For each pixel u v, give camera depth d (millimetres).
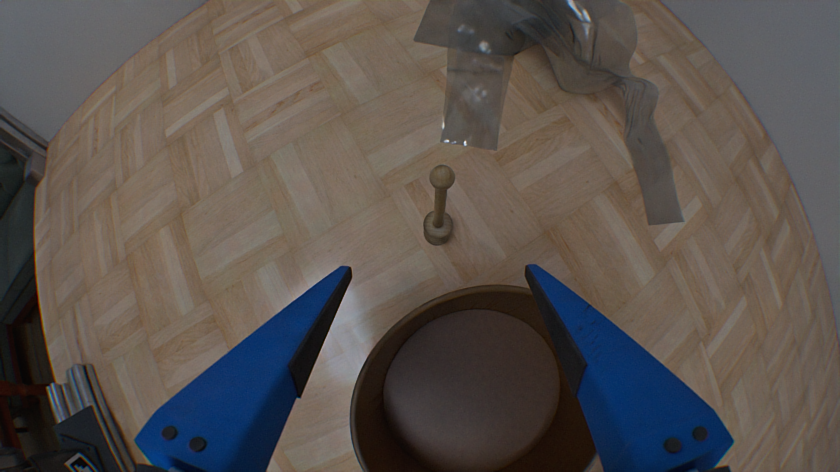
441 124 294
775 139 280
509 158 283
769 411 187
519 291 177
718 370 217
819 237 230
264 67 324
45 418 907
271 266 263
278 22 346
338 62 320
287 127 300
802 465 133
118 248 272
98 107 337
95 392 216
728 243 252
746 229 255
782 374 198
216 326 250
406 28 331
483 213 270
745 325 226
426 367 230
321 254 265
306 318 113
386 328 248
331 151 290
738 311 231
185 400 66
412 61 316
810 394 174
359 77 313
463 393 224
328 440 223
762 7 191
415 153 287
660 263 252
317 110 303
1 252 792
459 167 282
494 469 205
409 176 281
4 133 212
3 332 845
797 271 233
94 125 327
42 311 250
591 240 261
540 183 276
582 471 146
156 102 324
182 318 252
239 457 55
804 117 207
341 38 330
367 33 331
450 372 229
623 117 294
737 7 233
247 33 345
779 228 252
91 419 184
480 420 217
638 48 325
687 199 268
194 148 300
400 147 289
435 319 240
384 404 223
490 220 269
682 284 245
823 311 207
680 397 58
